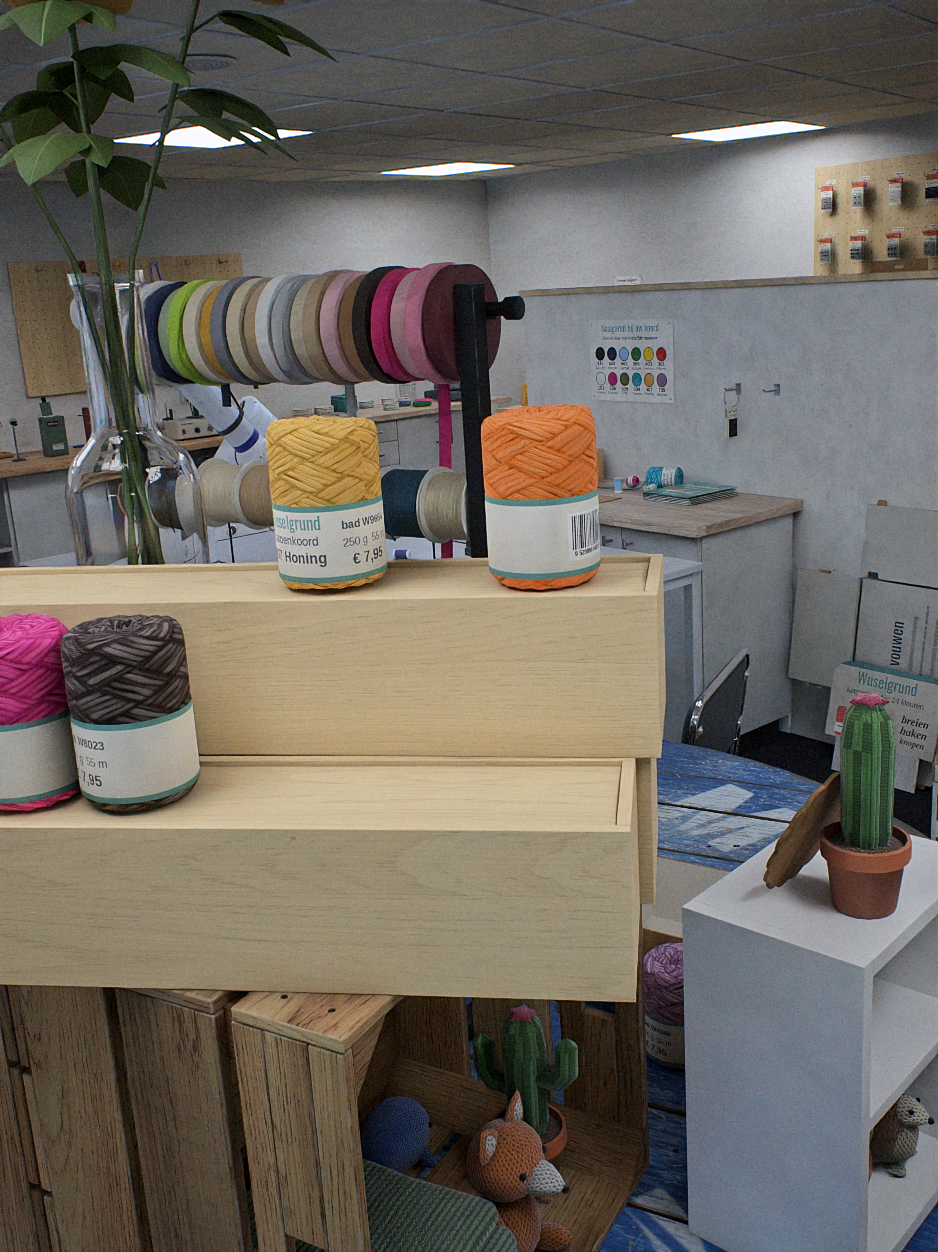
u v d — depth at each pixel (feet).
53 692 2.804
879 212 21.122
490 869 2.594
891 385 12.867
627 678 2.846
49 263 22.351
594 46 12.049
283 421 3.000
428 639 2.904
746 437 14.400
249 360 5.095
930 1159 4.080
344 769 2.978
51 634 2.809
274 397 25.787
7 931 2.815
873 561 13.300
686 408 14.983
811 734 14.609
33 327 22.355
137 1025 2.884
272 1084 2.706
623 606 2.802
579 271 26.750
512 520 2.881
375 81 13.299
